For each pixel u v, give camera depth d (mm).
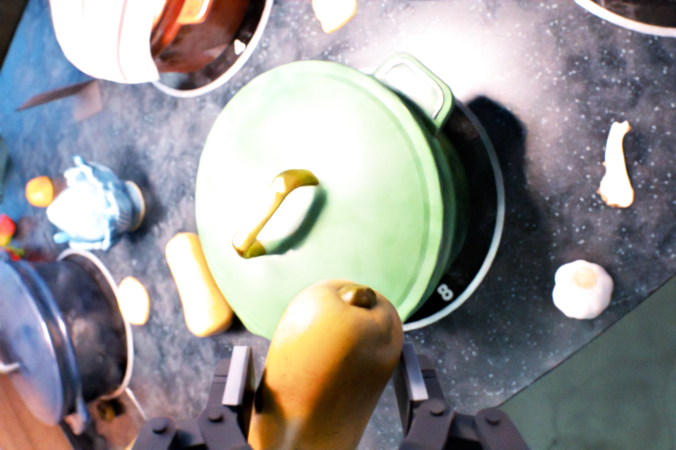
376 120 365
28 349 674
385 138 362
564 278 398
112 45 497
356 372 177
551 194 430
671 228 378
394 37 491
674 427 1126
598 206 410
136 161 713
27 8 872
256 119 413
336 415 182
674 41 359
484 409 164
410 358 193
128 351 772
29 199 841
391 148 360
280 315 423
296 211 392
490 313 470
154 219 703
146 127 695
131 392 786
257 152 409
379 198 362
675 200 375
